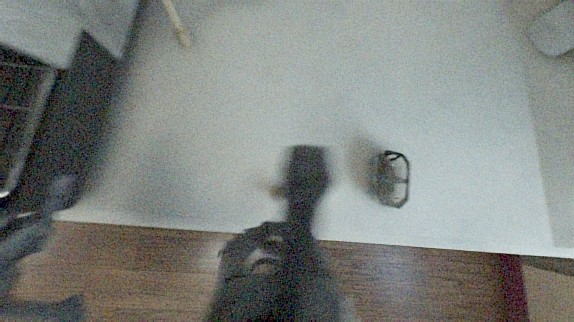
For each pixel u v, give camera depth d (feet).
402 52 1.270
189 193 0.957
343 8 1.279
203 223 0.945
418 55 1.281
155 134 0.990
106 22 0.864
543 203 1.185
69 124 0.755
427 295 3.949
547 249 1.136
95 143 0.949
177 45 1.094
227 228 0.961
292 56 1.168
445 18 1.369
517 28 1.434
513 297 4.015
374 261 3.948
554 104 1.341
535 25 1.463
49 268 3.292
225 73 1.097
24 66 0.702
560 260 3.465
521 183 1.193
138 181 0.940
